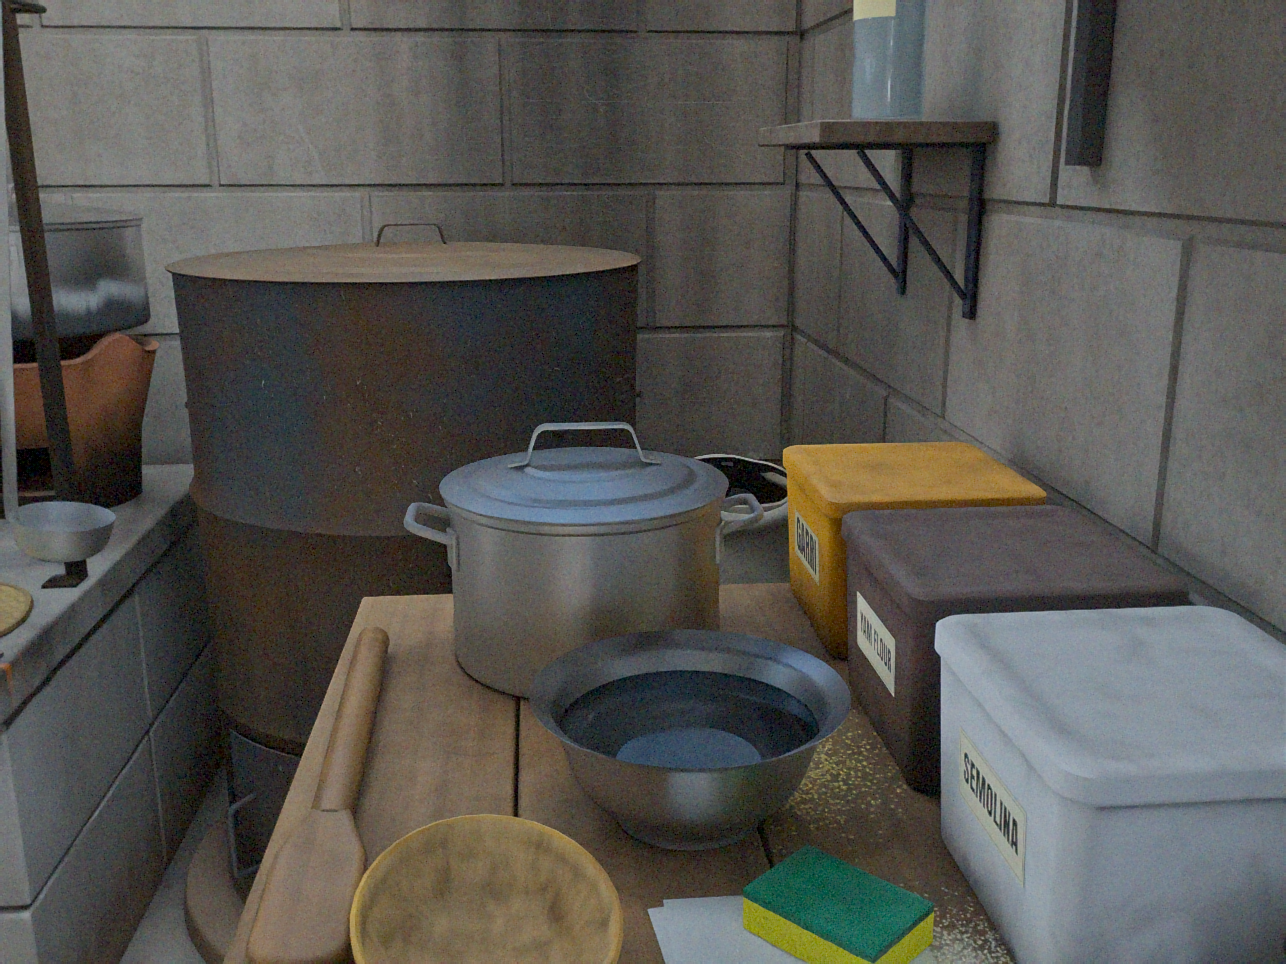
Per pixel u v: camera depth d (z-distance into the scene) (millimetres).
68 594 1387
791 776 670
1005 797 585
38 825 1287
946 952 602
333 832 669
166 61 1844
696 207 1977
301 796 751
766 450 2095
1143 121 856
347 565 1342
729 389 2060
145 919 1610
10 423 1216
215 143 1885
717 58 1919
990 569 764
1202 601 802
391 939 565
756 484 2004
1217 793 510
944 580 744
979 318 1186
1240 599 755
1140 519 879
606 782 662
